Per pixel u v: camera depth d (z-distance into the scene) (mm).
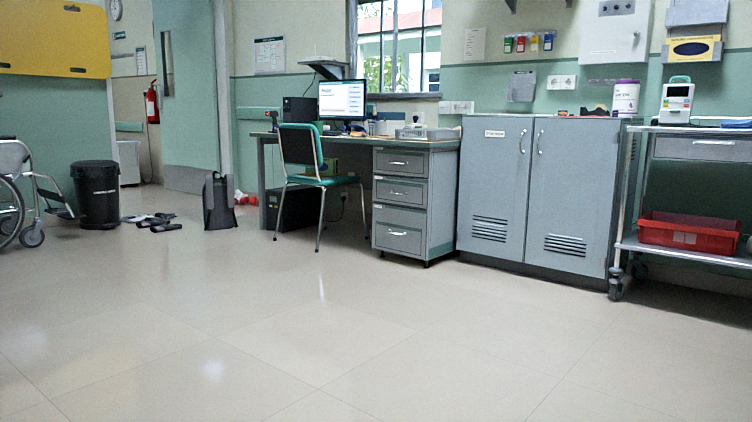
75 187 3811
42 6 3652
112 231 3802
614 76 2830
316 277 2810
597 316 2318
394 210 3033
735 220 2432
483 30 3272
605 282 2629
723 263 2174
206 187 3730
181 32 5244
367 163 3979
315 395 1641
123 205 4835
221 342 2007
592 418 1537
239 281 2727
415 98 3693
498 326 2194
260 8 4630
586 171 2555
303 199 3927
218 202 3864
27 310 2298
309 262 3088
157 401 1596
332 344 2003
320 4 4156
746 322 2273
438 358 1900
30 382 1696
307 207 3972
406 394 1654
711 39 2466
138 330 2106
